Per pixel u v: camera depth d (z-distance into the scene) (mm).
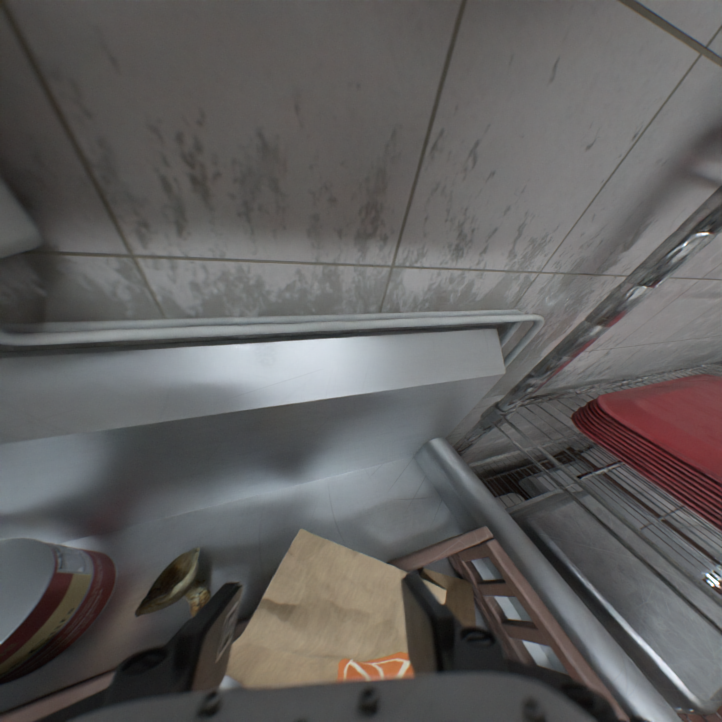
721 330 533
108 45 85
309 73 103
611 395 348
